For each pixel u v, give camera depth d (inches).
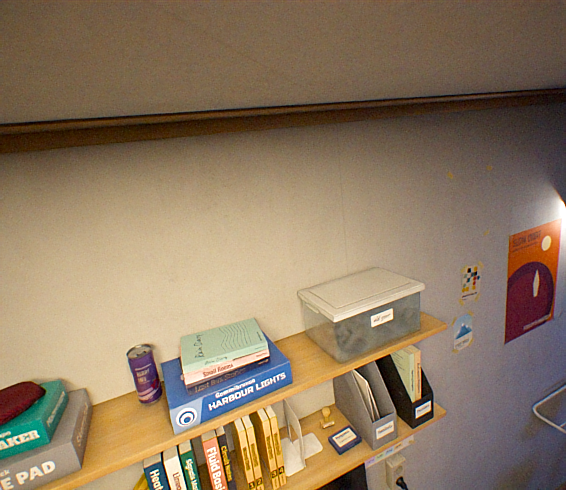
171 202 28.66
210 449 26.00
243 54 14.49
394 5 11.51
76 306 27.16
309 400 39.28
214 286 31.72
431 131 39.12
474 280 47.62
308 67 17.97
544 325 58.04
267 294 34.25
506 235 48.77
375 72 21.24
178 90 19.19
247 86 20.44
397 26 13.57
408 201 39.72
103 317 28.17
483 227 46.30
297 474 32.23
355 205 36.66
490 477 60.40
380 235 38.94
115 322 28.64
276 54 15.08
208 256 30.91
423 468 51.34
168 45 12.39
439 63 21.10
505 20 14.59
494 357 53.55
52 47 11.24
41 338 26.56
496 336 52.65
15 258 24.85
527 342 56.81
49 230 25.40
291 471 32.56
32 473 21.29
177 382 27.01
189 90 19.53
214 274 31.49
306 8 10.84
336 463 32.84
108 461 22.95
